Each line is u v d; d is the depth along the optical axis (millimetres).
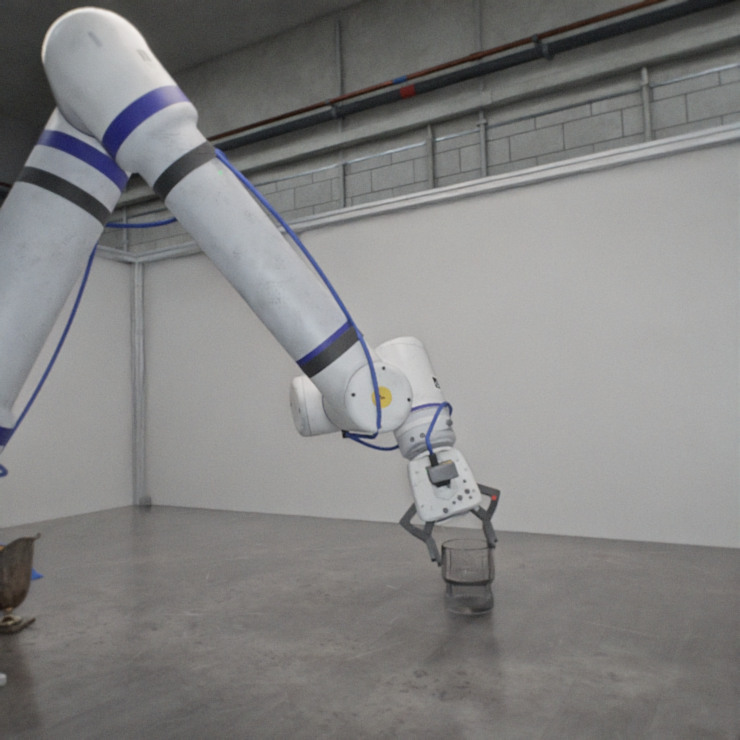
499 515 1544
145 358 2201
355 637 854
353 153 2779
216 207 836
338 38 2816
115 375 2135
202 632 892
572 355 1470
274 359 1913
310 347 870
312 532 1588
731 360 1308
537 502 1499
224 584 1135
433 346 1649
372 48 2750
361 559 1291
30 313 889
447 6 2582
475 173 2492
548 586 1063
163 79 827
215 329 2040
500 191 1572
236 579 1167
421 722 620
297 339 870
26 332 891
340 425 963
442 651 797
